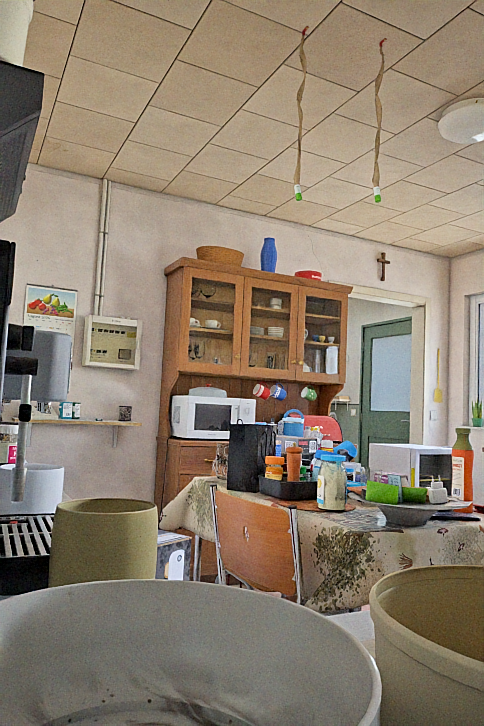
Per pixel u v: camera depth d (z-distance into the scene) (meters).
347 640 0.251
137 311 3.627
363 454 5.802
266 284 3.703
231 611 0.309
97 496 3.446
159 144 3.054
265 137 2.920
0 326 0.485
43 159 3.313
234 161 3.219
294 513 1.384
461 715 0.262
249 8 1.989
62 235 3.441
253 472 1.937
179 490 3.213
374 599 0.338
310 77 2.379
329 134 2.856
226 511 1.636
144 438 3.600
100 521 0.402
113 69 2.392
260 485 1.900
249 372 3.608
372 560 1.350
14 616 0.277
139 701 0.290
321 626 0.272
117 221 3.602
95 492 3.442
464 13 1.963
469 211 3.812
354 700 0.238
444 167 3.168
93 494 3.436
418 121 2.693
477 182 3.346
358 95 2.496
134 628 0.312
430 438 4.707
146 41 2.196
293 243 4.201
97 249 3.534
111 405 3.517
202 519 2.159
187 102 2.620
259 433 1.947
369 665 0.223
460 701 0.262
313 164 3.208
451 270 4.909
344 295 3.987
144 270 3.665
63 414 3.178
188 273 3.456
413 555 1.408
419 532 1.426
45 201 3.407
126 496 3.526
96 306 3.484
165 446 3.481
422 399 4.691
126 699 0.290
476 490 4.482
